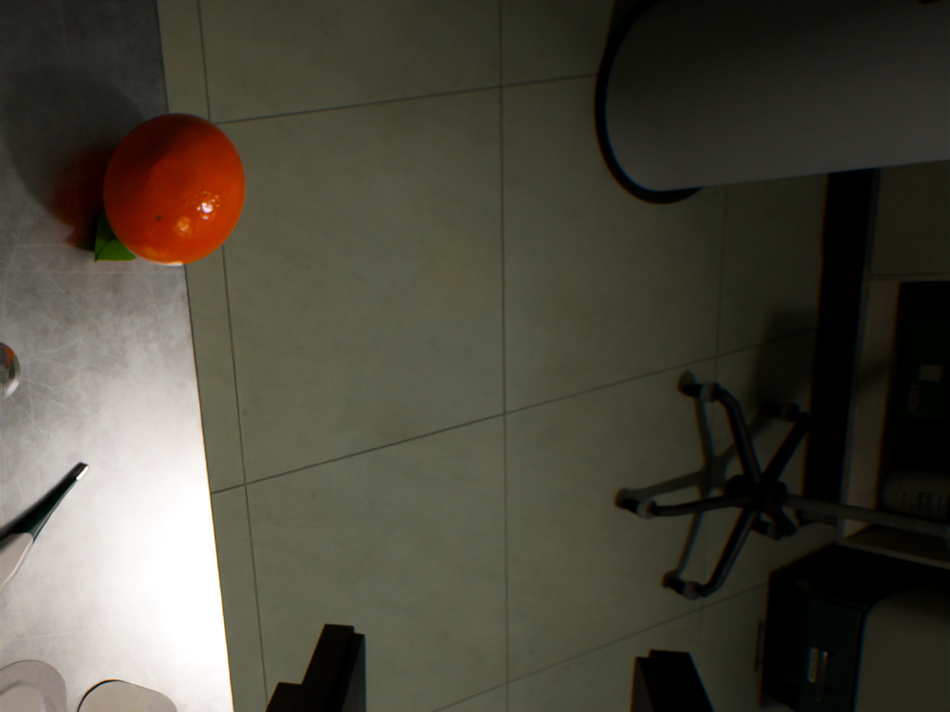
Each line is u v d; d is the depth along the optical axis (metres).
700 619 2.142
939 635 1.867
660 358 1.903
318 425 1.633
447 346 1.697
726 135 1.519
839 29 1.325
